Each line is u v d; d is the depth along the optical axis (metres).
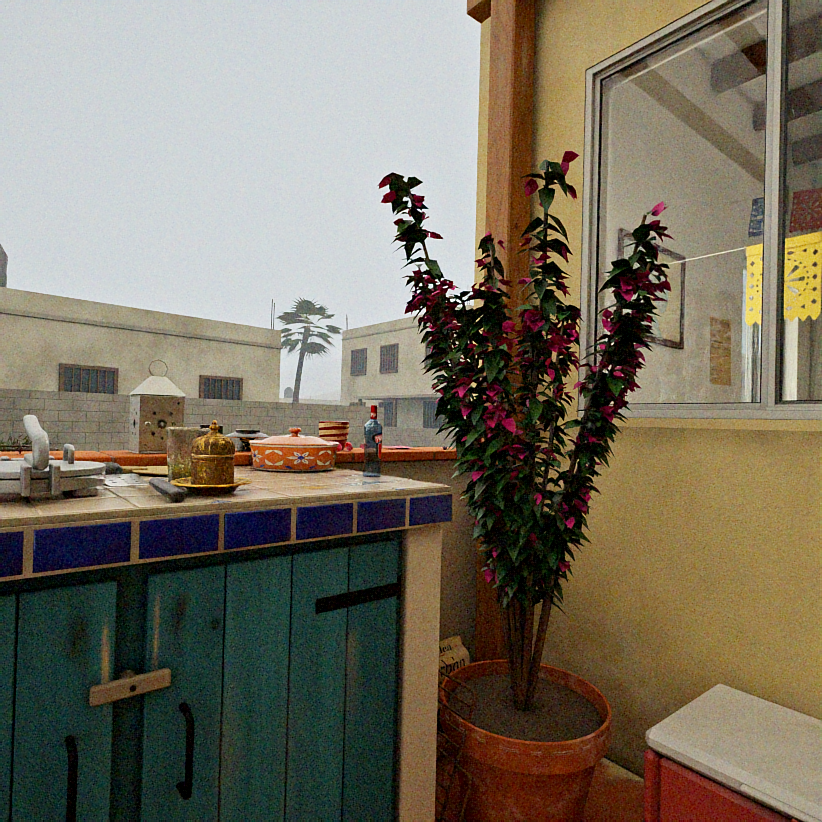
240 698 0.820
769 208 1.337
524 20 1.813
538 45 1.881
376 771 0.978
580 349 1.721
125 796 0.742
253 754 0.833
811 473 1.238
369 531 0.940
